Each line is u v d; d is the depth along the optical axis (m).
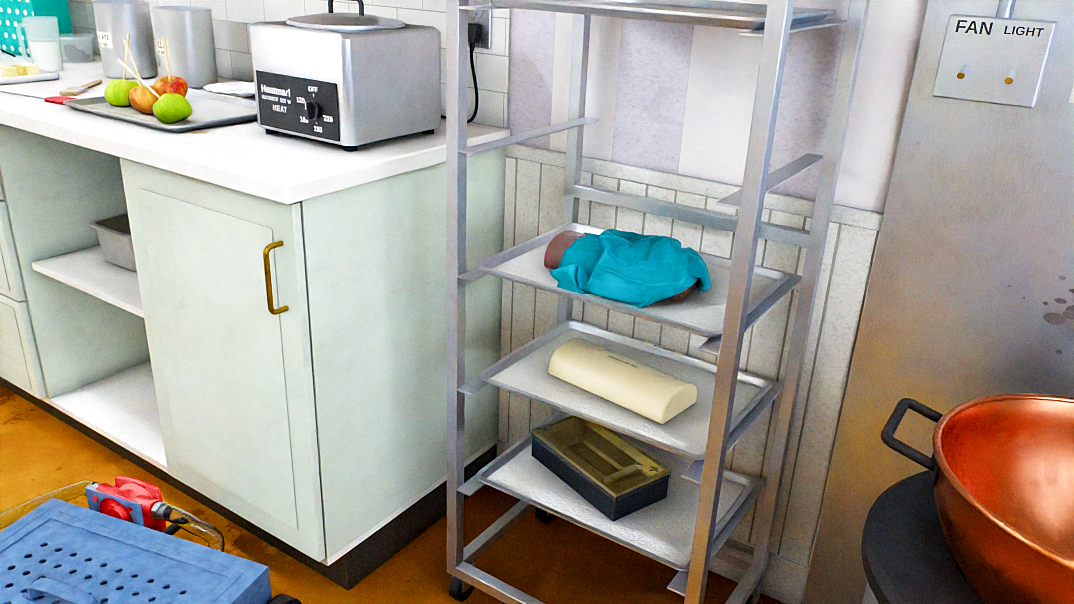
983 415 1.138
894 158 1.403
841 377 1.565
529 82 1.762
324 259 1.468
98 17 2.152
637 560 1.892
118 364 2.346
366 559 1.790
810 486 1.670
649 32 1.579
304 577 1.798
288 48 1.554
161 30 2.055
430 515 1.955
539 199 1.833
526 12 1.716
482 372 1.554
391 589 1.775
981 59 1.239
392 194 1.572
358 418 1.652
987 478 1.155
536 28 1.714
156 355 1.779
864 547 1.080
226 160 1.469
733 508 1.565
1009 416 1.152
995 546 0.900
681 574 1.416
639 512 1.563
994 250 1.343
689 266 1.353
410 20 1.880
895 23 1.341
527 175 1.830
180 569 1.549
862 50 1.380
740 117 1.530
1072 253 1.284
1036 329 1.344
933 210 1.376
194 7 2.151
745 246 1.128
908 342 1.464
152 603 1.468
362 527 1.750
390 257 1.612
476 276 1.443
